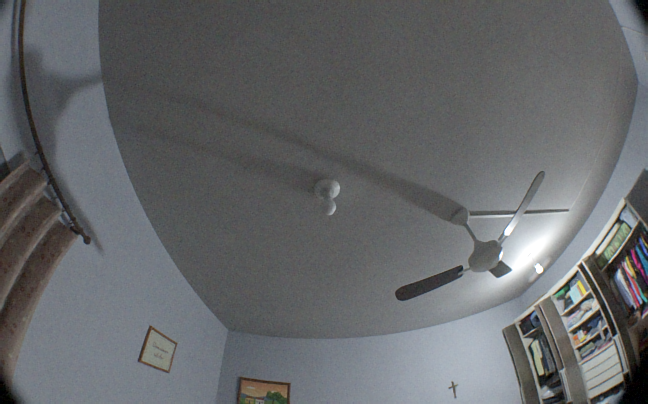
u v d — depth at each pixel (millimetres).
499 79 585
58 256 301
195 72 605
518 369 1301
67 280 377
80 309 403
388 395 1609
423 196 939
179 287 1329
